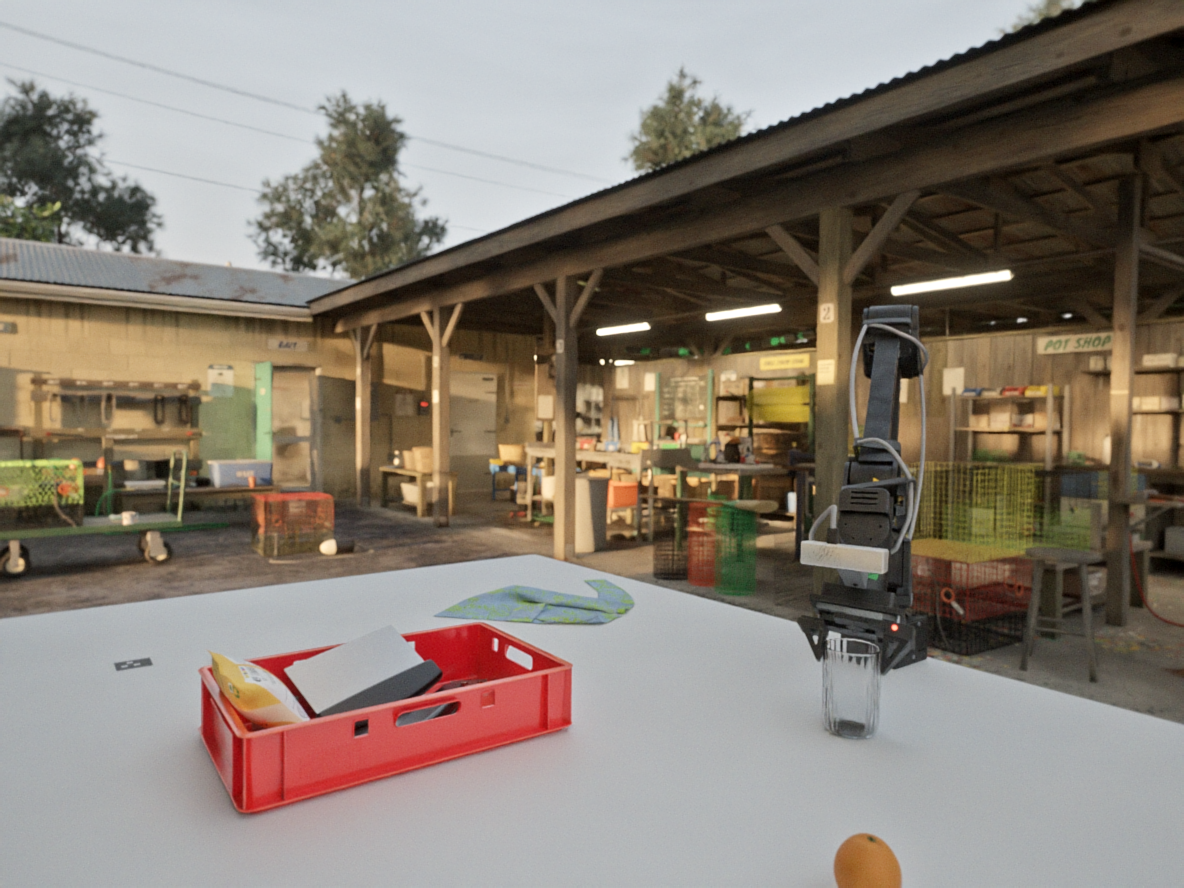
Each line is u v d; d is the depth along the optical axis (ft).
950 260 24.831
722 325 36.770
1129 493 15.932
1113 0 10.380
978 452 27.097
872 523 2.949
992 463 25.288
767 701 3.329
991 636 15.051
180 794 2.485
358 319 35.699
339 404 38.975
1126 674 12.902
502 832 2.263
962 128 17.568
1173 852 2.214
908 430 28.993
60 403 32.128
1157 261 16.772
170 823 2.311
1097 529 16.341
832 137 13.561
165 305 33.286
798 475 22.677
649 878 2.045
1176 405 22.154
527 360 45.530
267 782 2.383
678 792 2.513
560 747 2.845
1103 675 12.831
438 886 2.004
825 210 15.177
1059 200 28.028
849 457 21.397
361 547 23.806
